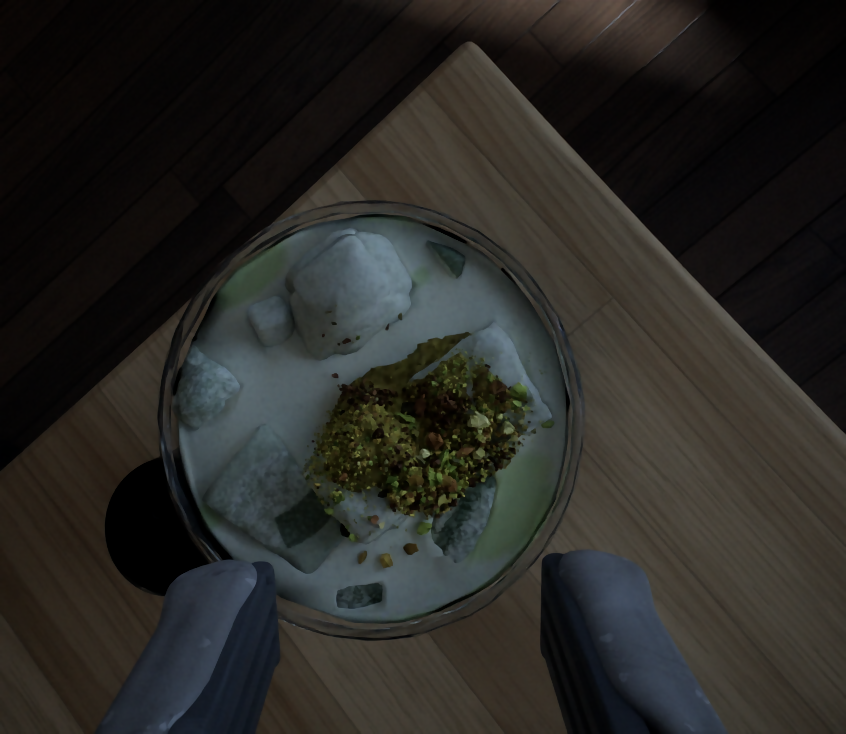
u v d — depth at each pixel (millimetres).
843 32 1059
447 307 163
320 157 1195
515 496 159
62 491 307
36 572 308
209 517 171
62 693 304
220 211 1223
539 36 1135
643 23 1107
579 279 271
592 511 269
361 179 288
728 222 1078
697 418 263
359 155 288
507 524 159
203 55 1235
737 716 258
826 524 255
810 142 1062
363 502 154
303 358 168
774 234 1067
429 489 150
